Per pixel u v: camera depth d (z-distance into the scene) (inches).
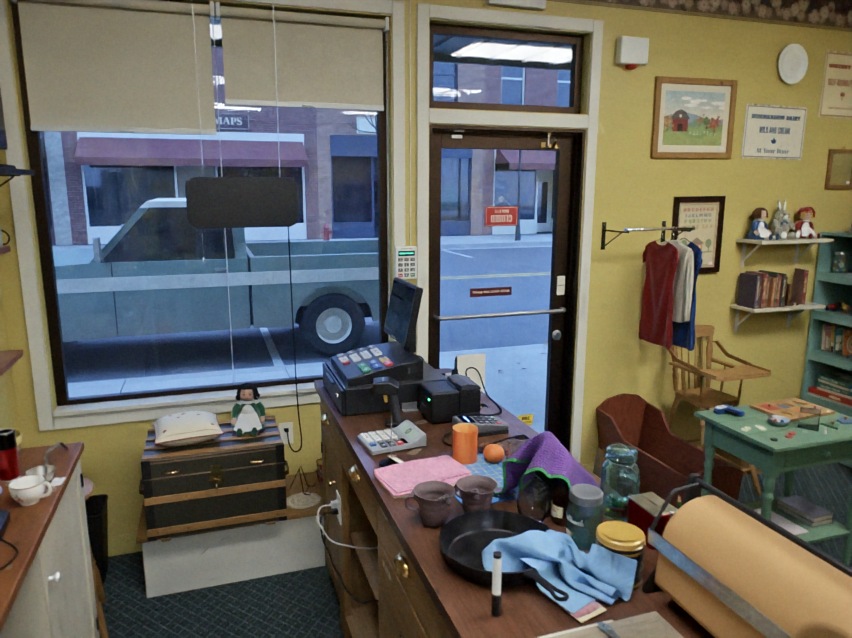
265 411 128.61
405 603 65.18
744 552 44.40
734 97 148.92
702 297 157.92
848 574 39.64
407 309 97.44
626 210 146.42
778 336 168.19
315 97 122.16
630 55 137.04
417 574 60.42
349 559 98.89
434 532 62.02
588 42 136.49
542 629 48.42
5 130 95.77
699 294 157.46
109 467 121.13
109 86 111.07
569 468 63.36
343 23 120.05
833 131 161.19
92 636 91.10
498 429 86.35
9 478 76.87
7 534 65.28
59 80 108.58
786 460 106.22
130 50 111.10
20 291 111.00
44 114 108.81
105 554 116.32
